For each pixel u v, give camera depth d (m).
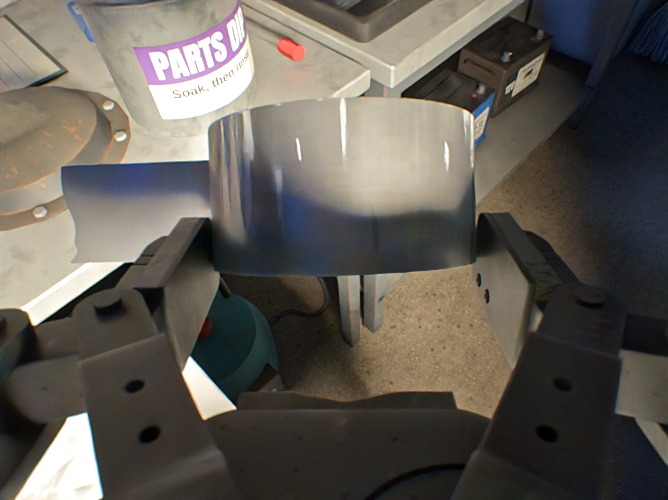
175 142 0.575
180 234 0.115
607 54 1.528
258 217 0.104
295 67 0.649
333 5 0.670
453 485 0.055
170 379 0.063
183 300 0.106
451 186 0.107
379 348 1.324
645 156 1.682
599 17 1.854
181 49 0.490
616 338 0.076
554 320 0.080
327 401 0.069
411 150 0.100
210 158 0.119
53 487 0.362
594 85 1.619
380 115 0.098
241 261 0.108
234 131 0.107
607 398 0.058
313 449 0.060
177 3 0.453
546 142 1.750
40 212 0.509
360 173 0.098
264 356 1.100
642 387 0.083
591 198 1.587
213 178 0.117
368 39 0.664
